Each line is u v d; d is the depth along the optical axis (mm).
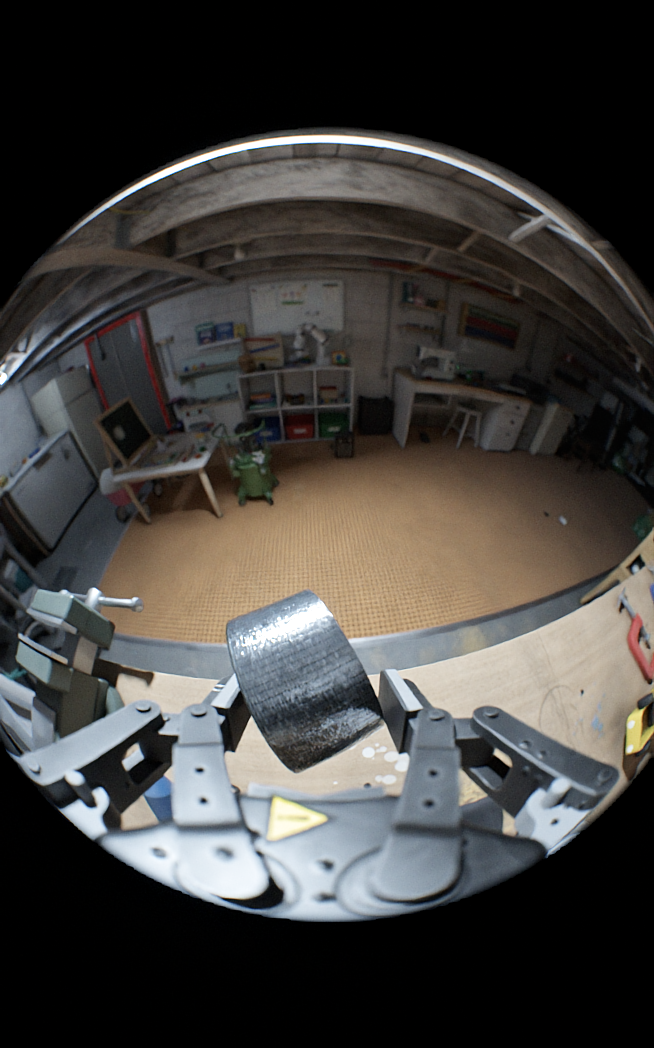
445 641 1058
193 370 1951
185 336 1739
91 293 493
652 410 1182
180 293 1386
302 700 76
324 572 1357
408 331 1953
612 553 1333
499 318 1662
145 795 52
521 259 560
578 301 616
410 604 1207
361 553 1449
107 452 1159
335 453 2171
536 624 1051
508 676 215
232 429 2297
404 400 2132
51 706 87
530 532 1548
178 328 1655
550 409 2042
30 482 1067
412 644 1061
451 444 2491
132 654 944
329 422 2653
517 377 2052
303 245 870
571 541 1466
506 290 996
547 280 605
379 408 2319
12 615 816
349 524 1617
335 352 1960
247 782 148
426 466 2136
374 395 2497
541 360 2006
